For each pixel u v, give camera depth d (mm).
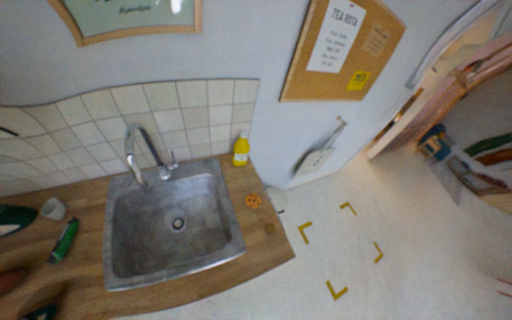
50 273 305
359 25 462
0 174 343
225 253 501
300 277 1195
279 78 575
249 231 568
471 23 632
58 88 276
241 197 658
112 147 508
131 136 332
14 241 333
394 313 960
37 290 283
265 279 1153
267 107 674
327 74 618
